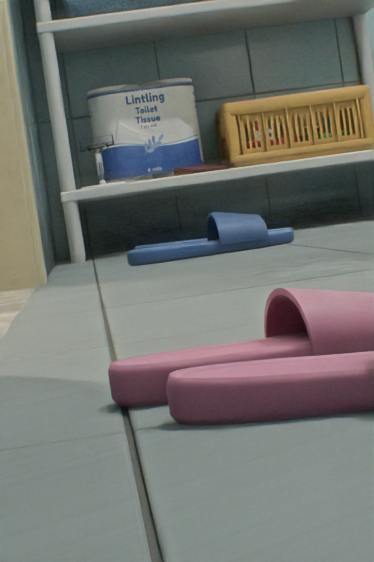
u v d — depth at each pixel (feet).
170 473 1.199
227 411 1.407
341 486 1.051
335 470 1.113
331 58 8.401
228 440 1.322
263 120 7.508
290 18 8.081
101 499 1.125
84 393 1.833
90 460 1.315
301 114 7.539
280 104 7.507
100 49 8.240
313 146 7.532
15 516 1.102
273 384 1.386
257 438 1.311
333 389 1.373
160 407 1.607
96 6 7.329
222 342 2.237
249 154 7.518
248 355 1.645
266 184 8.412
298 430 1.322
